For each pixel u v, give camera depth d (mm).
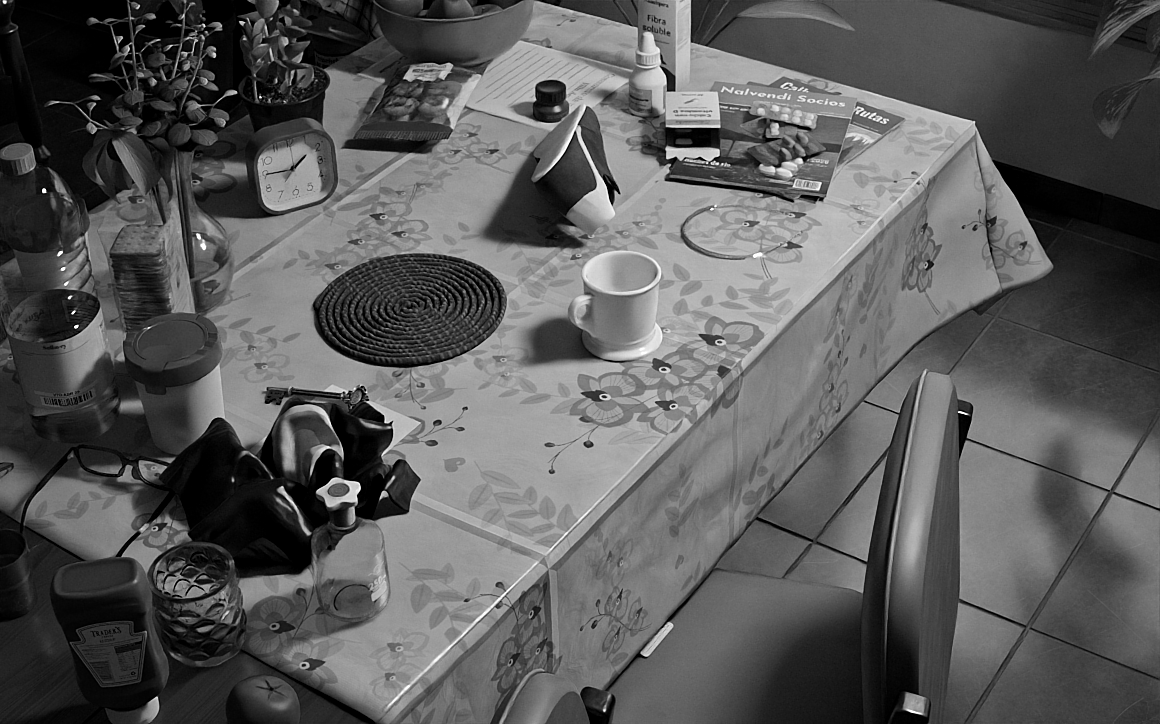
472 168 2246
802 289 1992
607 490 1708
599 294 1848
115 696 1431
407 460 1758
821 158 2225
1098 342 3187
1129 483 2851
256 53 2154
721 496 1955
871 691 1525
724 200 2165
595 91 2413
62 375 1731
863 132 2289
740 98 2366
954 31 3506
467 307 1969
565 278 2027
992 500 2827
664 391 1840
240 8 4090
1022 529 2766
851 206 2148
